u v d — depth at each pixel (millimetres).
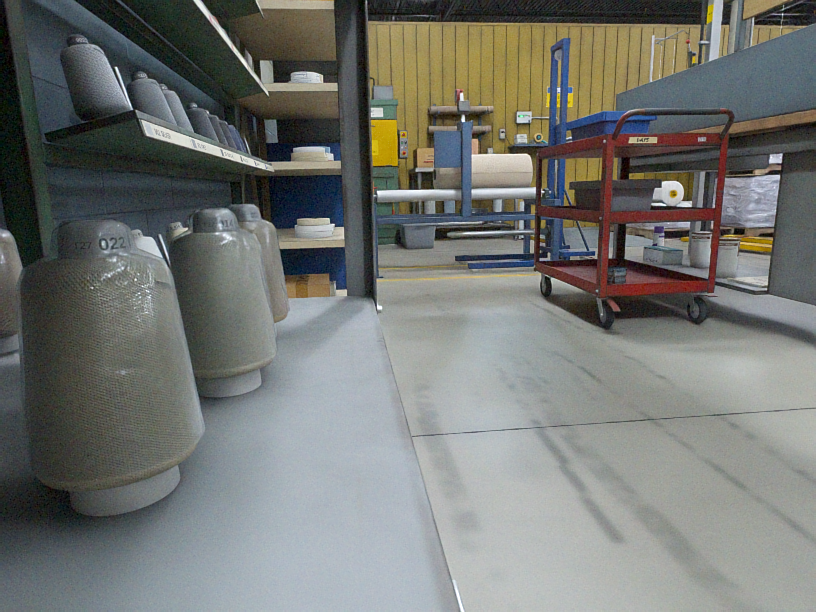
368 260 658
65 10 884
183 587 176
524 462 1300
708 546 984
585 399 1675
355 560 187
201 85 1531
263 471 248
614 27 7040
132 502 219
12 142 637
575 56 7057
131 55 1159
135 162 970
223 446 274
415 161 6775
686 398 1665
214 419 307
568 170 7344
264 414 312
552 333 2437
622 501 1130
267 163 1848
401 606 166
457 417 1564
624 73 7171
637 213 2393
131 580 180
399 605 166
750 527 1036
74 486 203
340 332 490
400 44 6791
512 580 910
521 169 4247
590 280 2801
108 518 215
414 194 4194
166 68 1393
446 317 2786
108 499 216
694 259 3007
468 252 5604
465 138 3950
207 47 1282
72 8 908
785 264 2220
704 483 1191
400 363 2063
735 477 1212
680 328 2473
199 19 1099
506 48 6942
